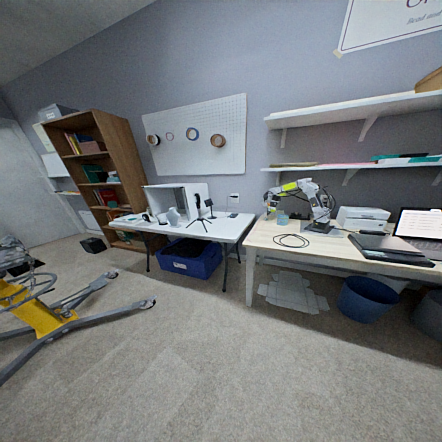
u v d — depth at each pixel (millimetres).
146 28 955
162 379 719
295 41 774
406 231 756
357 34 700
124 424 592
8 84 1582
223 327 953
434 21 621
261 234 896
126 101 1239
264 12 761
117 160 1281
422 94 588
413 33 650
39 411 632
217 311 1064
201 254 1375
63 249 2065
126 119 1296
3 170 1830
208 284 1327
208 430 572
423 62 678
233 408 624
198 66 962
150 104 1185
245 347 840
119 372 749
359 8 664
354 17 680
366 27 682
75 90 1348
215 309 1081
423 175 861
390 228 925
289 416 599
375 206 1015
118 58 1097
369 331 902
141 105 1213
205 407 629
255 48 835
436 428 561
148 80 1103
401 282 969
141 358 804
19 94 1600
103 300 1190
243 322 980
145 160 1472
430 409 605
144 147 1401
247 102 969
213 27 850
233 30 830
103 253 1923
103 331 951
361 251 650
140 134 1347
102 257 1828
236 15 798
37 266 1658
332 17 700
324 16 706
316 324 953
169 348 846
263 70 869
